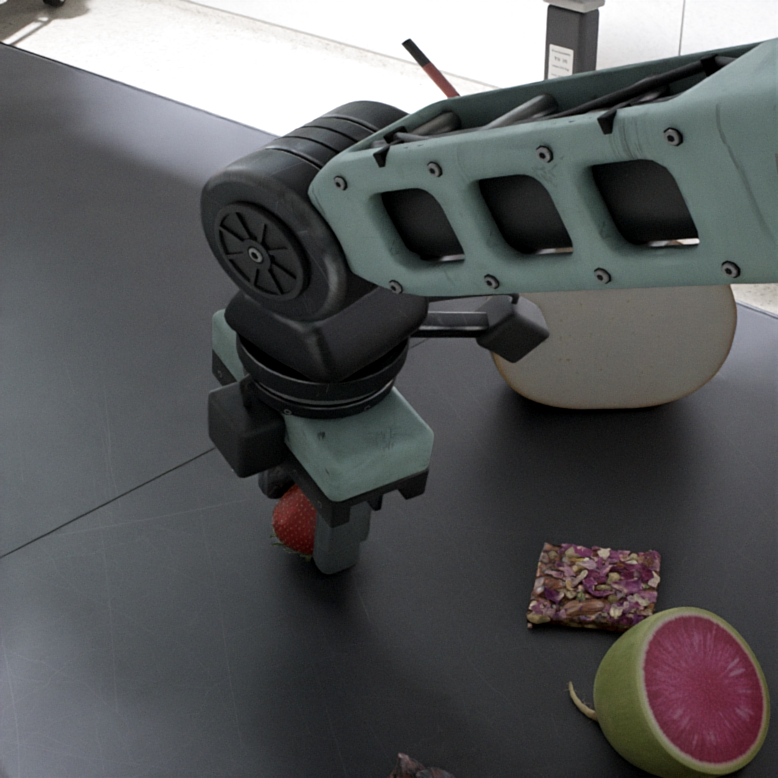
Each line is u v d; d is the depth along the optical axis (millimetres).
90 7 4237
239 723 635
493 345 629
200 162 1160
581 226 418
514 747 620
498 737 626
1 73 1357
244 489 784
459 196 446
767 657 664
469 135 435
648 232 419
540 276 444
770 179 355
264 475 720
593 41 2505
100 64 3790
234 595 710
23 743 626
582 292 796
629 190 408
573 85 462
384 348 582
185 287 981
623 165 407
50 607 703
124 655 673
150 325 937
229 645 679
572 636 681
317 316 534
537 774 606
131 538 749
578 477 789
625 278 420
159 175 1139
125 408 854
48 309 957
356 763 614
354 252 501
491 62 3425
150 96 1295
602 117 388
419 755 617
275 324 563
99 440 827
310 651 675
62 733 631
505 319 621
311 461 608
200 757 618
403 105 3488
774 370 881
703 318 808
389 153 462
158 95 1307
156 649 677
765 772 602
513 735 626
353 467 593
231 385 627
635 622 678
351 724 634
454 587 713
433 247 490
